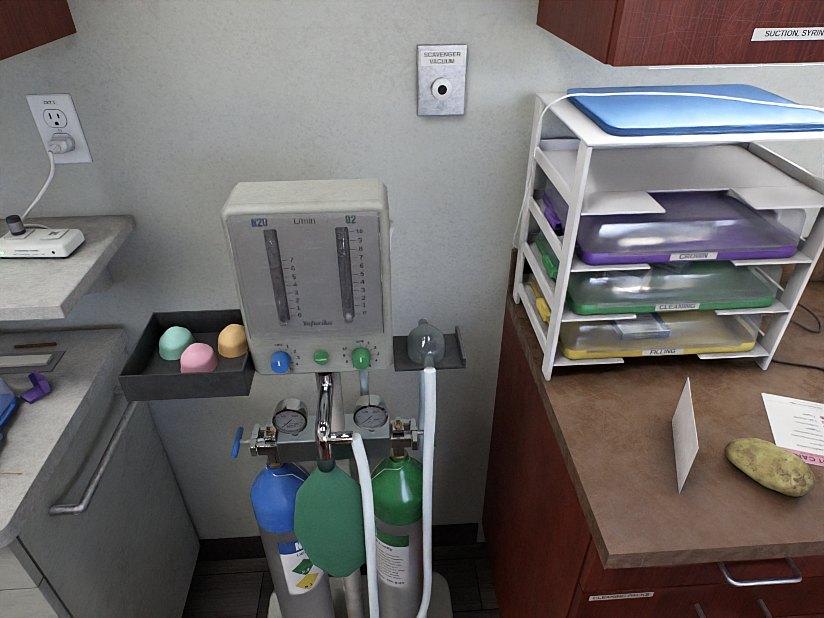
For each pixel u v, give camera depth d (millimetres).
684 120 747
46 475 858
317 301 724
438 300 1176
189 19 853
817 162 1054
